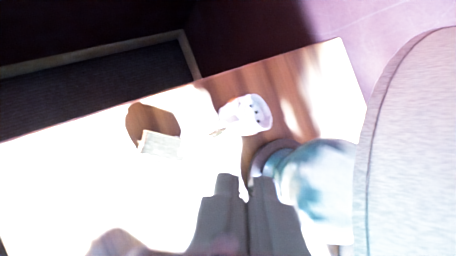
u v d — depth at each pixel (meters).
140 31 0.928
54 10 0.624
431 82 0.105
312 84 0.391
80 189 0.249
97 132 0.261
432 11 0.328
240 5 0.668
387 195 0.098
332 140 0.249
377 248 0.098
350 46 0.442
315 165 0.230
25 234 0.227
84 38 0.819
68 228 0.240
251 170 0.315
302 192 0.230
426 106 0.101
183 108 0.302
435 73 0.107
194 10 0.908
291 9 0.526
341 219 0.211
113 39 0.907
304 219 0.233
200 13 0.877
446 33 0.130
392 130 0.105
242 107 0.256
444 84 0.101
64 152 0.247
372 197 0.102
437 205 0.086
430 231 0.086
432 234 0.085
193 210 0.291
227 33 0.772
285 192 0.250
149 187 0.275
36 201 0.233
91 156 0.256
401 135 0.102
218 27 0.805
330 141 0.247
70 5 0.629
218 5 0.760
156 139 0.265
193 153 0.300
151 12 0.821
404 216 0.092
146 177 0.275
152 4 0.775
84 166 0.252
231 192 0.092
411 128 0.100
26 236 0.227
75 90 0.926
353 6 0.413
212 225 0.071
